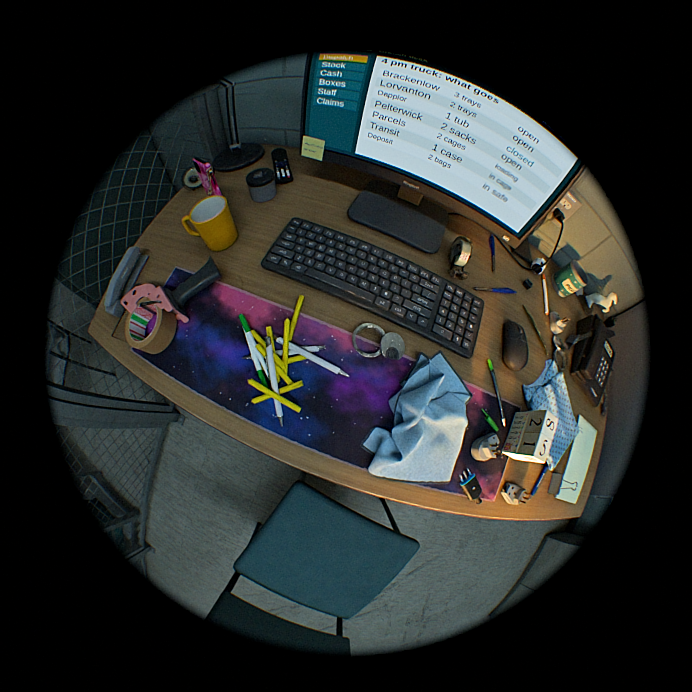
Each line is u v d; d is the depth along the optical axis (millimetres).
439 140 264
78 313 1019
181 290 349
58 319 960
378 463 330
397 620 780
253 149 501
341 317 413
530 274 504
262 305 403
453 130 236
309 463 349
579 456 385
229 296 401
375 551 528
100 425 472
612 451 365
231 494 936
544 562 759
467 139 239
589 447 394
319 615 770
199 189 469
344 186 501
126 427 618
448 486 357
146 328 368
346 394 381
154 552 730
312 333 400
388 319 413
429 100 200
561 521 1003
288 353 378
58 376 504
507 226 345
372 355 387
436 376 382
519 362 397
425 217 479
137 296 320
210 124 417
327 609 450
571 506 356
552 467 358
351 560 515
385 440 343
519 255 506
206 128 416
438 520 994
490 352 429
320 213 469
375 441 364
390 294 410
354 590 483
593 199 262
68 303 1015
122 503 786
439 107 206
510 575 882
